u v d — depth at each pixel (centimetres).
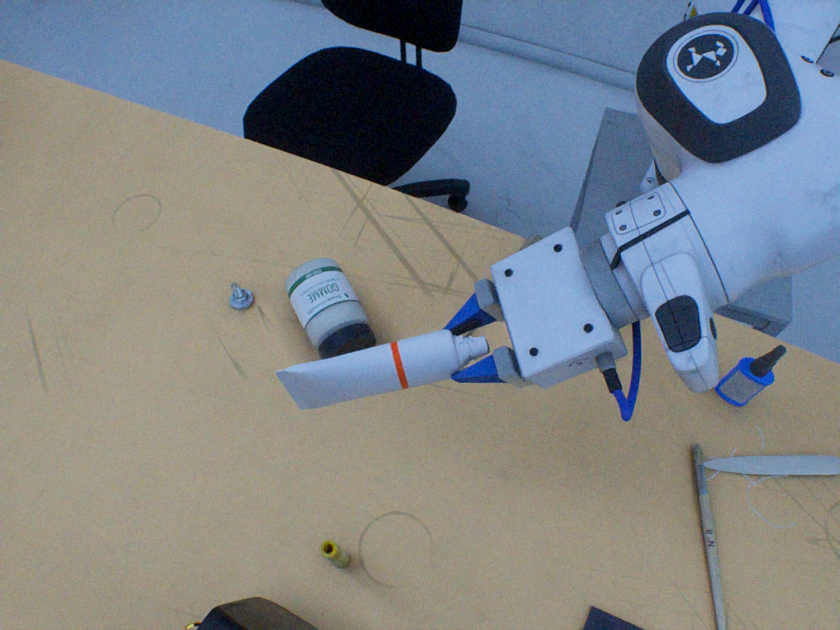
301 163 78.6
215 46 223.8
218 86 209.3
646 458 55.7
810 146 28.1
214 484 56.1
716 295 32.0
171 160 80.4
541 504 54.0
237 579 51.3
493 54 212.4
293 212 74.0
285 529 53.6
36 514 54.7
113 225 74.5
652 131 34.9
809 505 52.3
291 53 217.9
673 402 58.6
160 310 67.0
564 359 35.6
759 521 51.8
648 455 55.9
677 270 31.1
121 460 57.6
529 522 53.1
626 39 184.7
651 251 32.0
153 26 235.5
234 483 56.1
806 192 28.0
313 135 120.2
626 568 50.4
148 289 68.7
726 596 48.6
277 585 51.0
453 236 70.9
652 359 61.3
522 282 39.2
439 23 112.4
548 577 50.5
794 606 47.7
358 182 76.3
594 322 35.1
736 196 30.1
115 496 55.6
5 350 65.0
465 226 71.7
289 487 55.7
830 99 28.4
